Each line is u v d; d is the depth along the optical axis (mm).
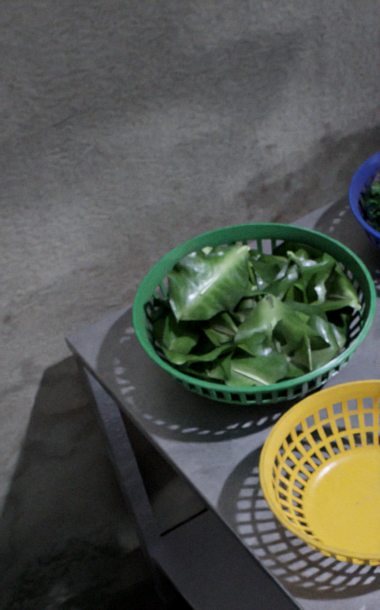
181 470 1360
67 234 1404
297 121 1489
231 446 1374
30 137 1274
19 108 1239
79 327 1531
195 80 1347
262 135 1471
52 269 1431
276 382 1327
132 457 1720
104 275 1489
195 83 1350
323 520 1301
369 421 1380
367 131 1578
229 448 1373
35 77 1223
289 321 1347
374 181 1510
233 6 1303
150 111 1342
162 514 1972
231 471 1353
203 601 1894
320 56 1431
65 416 1644
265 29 1352
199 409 1411
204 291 1371
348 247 1552
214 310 1352
